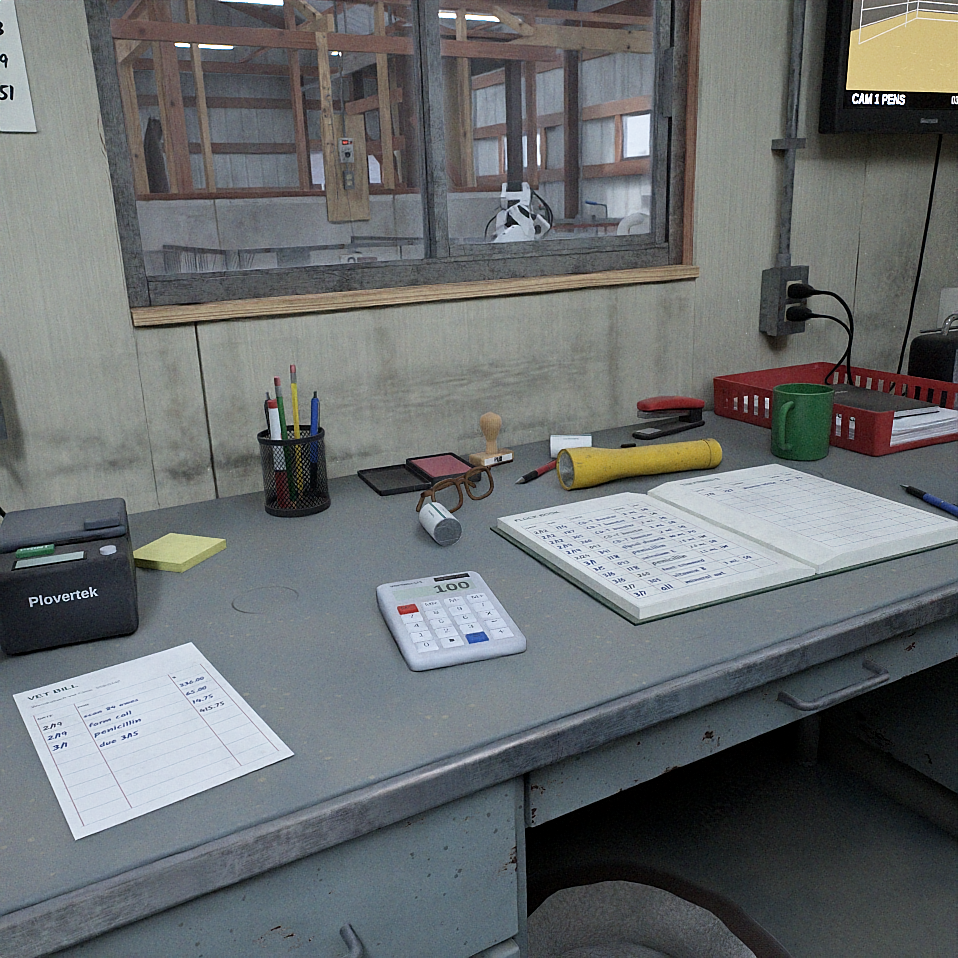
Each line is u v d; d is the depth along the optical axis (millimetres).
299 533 1055
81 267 1067
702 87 1440
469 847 652
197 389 1164
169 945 553
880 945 1401
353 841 602
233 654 768
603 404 1489
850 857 1585
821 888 1517
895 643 882
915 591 842
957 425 1374
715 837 1645
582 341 1439
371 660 749
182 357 1146
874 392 1497
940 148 1688
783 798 1745
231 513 1135
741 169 1516
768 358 1648
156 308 1118
